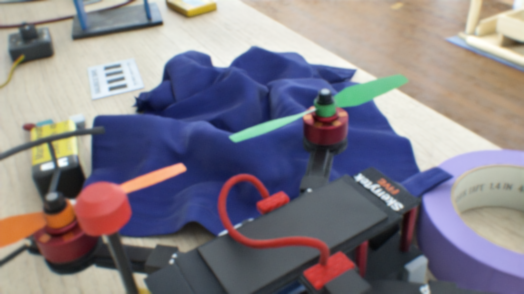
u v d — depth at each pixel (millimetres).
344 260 182
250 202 336
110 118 378
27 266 309
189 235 322
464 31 2464
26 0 795
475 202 321
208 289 178
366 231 197
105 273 300
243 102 398
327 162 280
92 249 232
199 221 305
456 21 2582
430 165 367
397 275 226
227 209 334
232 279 180
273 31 616
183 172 367
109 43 620
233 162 340
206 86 449
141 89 506
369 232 197
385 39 2448
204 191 335
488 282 246
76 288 291
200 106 420
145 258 225
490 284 245
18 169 400
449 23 2566
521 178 306
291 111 380
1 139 441
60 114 473
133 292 161
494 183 313
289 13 2863
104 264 228
